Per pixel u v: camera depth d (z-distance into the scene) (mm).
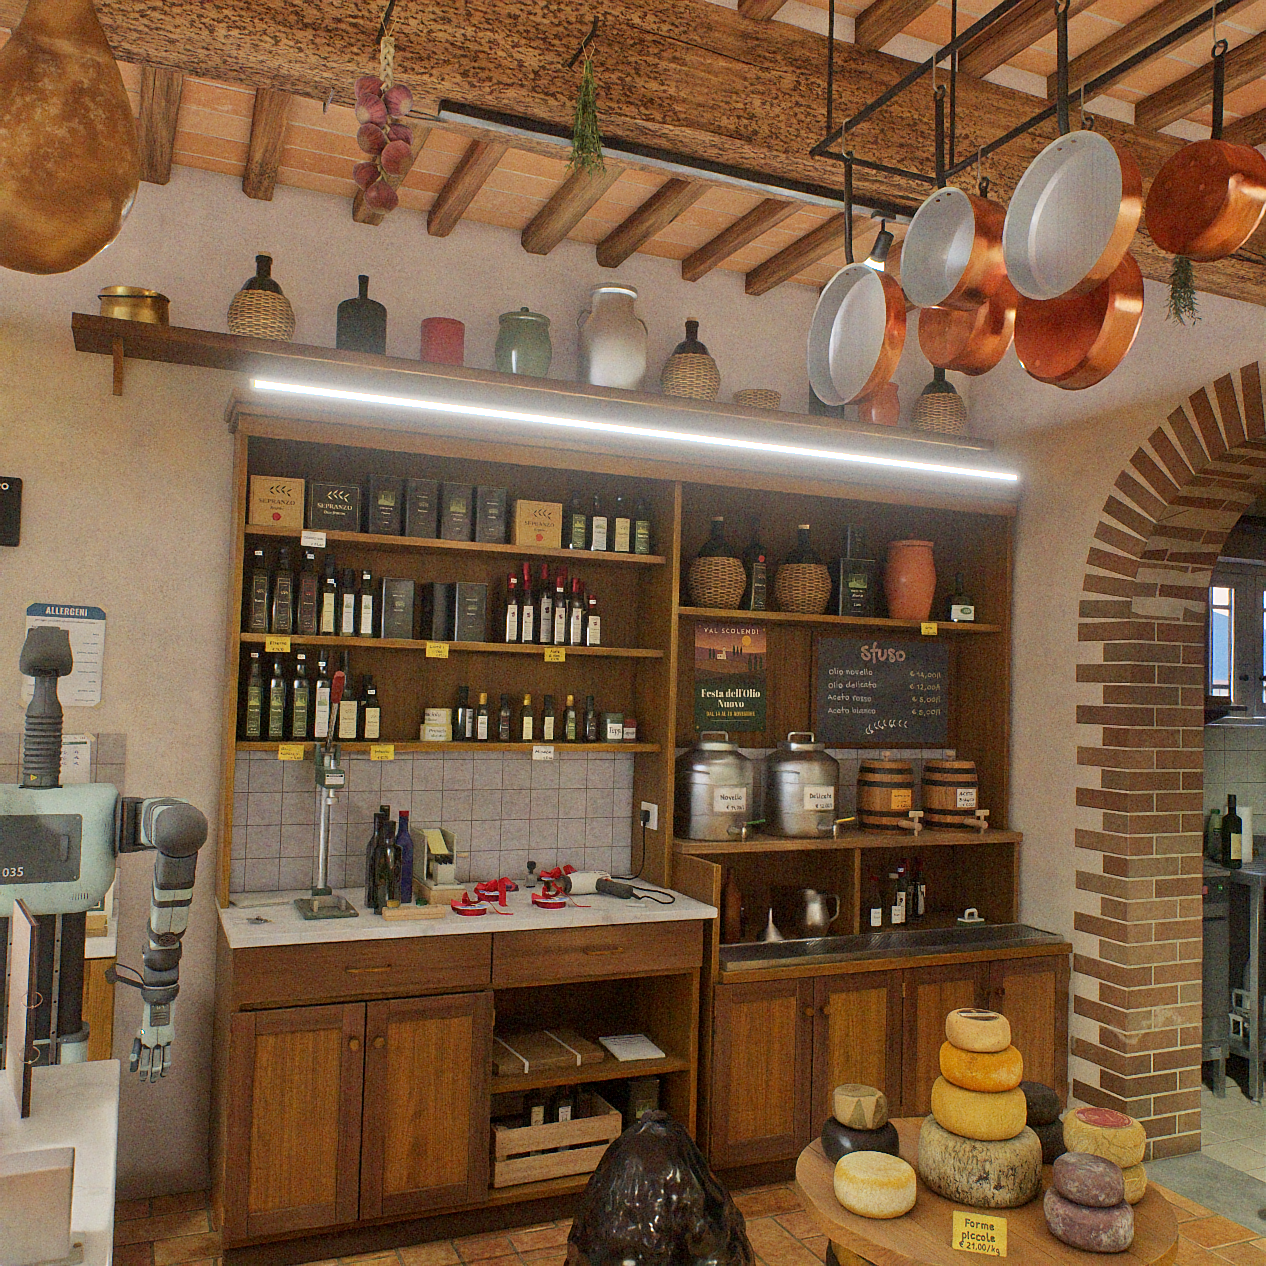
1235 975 5277
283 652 3453
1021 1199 1801
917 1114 3805
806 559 4172
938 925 4328
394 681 3761
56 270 1896
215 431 3571
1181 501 3817
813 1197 1823
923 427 4469
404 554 3786
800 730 4374
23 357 3364
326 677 3490
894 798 4126
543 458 3667
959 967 3890
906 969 3803
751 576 4166
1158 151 3023
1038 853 4287
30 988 1684
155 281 3513
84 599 3411
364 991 3096
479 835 3861
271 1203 2993
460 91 2351
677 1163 2637
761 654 4311
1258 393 3515
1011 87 2857
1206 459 3677
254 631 3395
